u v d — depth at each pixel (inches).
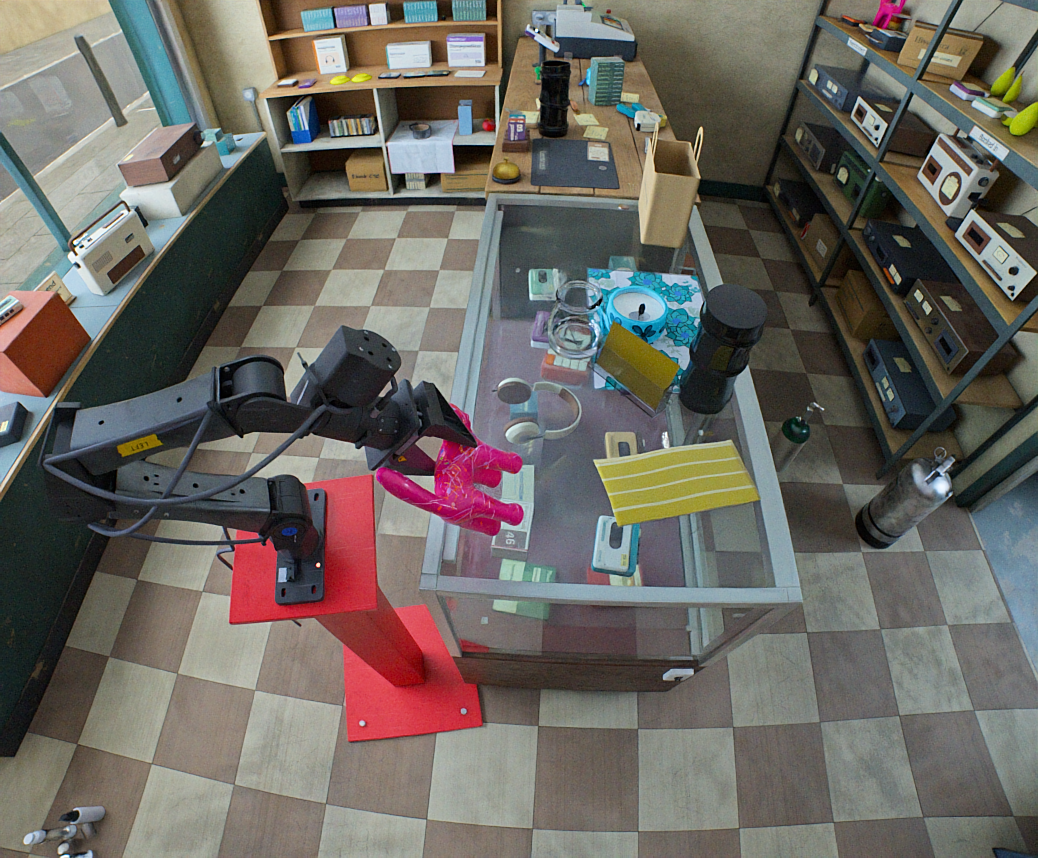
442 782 53.73
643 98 76.30
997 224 55.08
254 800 51.44
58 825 48.15
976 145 68.20
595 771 54.32
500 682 55.52
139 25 88.11
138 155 80.29
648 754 55.22
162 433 18.67
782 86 102.56
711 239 115.50
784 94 103.97
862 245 82.95
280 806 51.26
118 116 176.57
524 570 49.85
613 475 34.75
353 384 20.86
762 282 106.26
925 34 63.69
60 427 18.69
